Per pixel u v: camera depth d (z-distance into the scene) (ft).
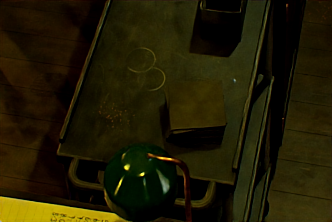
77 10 12.508
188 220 6.096
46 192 10.789
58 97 11.627
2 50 12.160
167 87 7.581
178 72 7.844
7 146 11.221
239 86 7.714
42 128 11.351
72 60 11.979
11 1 12.691
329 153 10.871
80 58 11.991
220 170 7.227
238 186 8.565
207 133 7.333
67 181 7.641
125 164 5.630
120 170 5.634
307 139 11.010
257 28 8.088
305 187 10.612
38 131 11.328
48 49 12.119
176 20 8.202
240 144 7.302
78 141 7.478
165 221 6.652
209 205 7.083
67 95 11.637
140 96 7.715
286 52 9.873
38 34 12.290
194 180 7.213
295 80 11.556
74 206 6.774
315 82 11.518
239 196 8.499
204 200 7.080
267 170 10.003
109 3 8.315
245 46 7.972
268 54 9.033
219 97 7.473
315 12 12.222
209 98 7.475
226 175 7.195
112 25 8.214
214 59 7.906
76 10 12.509
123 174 5.613
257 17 8.165
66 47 12.120
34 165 11.029
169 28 8.150
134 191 5.582
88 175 10.896
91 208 6.755
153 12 8.278
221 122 7.320
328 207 10.434
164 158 5.688
